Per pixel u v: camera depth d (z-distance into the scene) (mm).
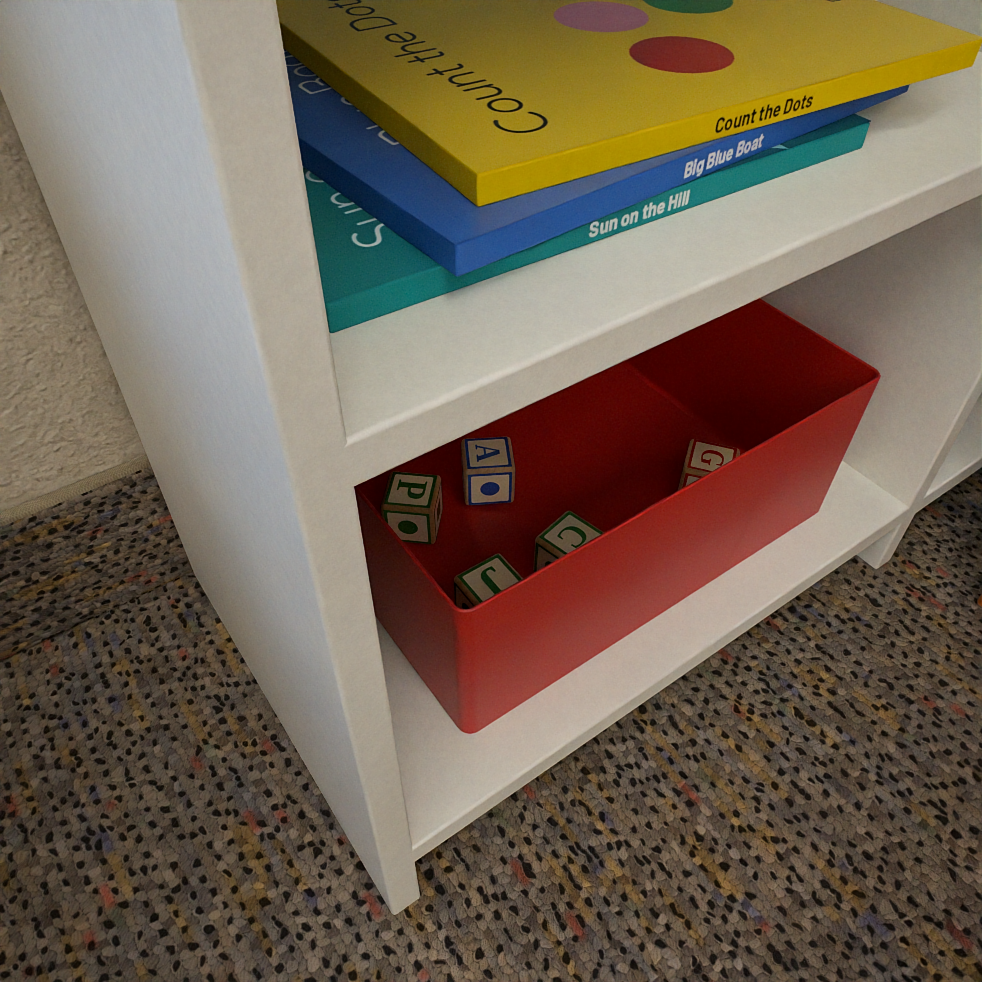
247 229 166
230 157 155
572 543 504
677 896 466
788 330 534
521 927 454
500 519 566
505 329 253
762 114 300
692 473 550
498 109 285
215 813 497
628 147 277
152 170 196
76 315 467
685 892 468
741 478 456
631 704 479
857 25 350
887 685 561
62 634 584
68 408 498
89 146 250
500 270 272
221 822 493
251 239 167
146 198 214
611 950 447
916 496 572
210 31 140
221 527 369
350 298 246
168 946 447
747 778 515
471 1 368
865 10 364
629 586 456
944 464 610
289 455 209
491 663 413
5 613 544
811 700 552
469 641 387
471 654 395
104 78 197
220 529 375
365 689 297
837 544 555
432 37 335
